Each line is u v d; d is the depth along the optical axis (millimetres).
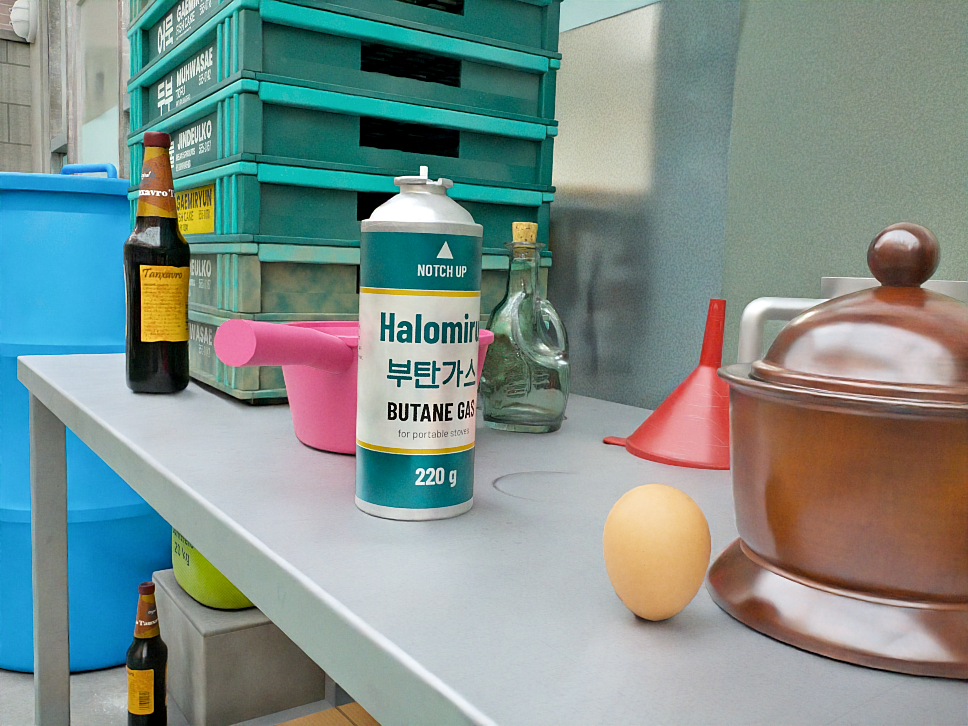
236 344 502
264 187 850
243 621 1506
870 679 316
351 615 358
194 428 740
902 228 364
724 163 1111
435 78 1142
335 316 892
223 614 1532
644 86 6921
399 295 479
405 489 490
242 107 823
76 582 1686
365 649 344
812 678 315
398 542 453
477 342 509
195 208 1010
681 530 342
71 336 1632
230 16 843
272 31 837
